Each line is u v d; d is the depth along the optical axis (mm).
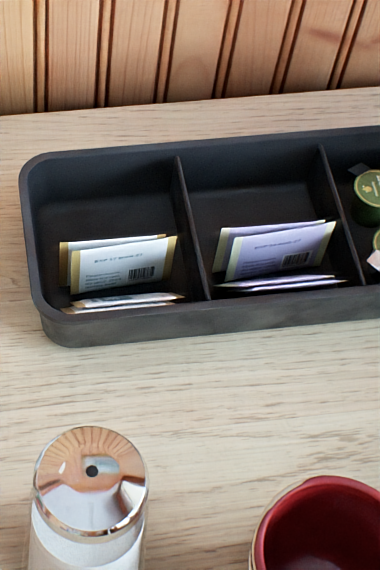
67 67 812
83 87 832
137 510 517
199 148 739
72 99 841
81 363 702
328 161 766
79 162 734
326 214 743
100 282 716
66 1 760
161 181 759
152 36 798
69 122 811
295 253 721
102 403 687
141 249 695
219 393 693
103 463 521
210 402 689
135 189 762
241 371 702
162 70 829
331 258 741
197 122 815
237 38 811
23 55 797
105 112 817
